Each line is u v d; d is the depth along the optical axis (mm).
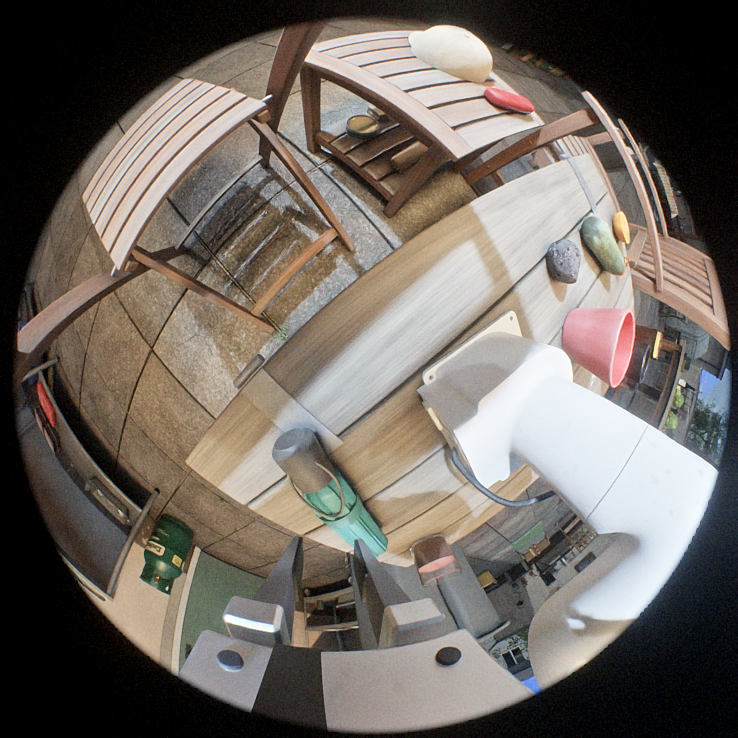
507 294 198
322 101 352
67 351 362
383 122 365
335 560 1251
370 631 489
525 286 195
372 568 67
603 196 161
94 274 343
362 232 608
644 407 1462
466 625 413
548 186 150
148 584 396
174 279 319
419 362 202
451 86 129
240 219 509
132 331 519
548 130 159
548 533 2862
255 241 551
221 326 621
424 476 259
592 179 141
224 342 641
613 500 51
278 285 546
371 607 53
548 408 117
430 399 185
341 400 201
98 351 471
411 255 167
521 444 135
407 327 188
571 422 97
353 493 206
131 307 486
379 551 233
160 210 389
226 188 381
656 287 174
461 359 187
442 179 566
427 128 181
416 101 152
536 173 142
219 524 944
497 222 165
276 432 200
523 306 203
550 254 172
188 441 730
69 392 421
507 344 164
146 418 647
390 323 184
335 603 1364
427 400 186
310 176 501
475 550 1754
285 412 192
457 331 198
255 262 576
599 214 170
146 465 719
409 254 166
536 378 138
